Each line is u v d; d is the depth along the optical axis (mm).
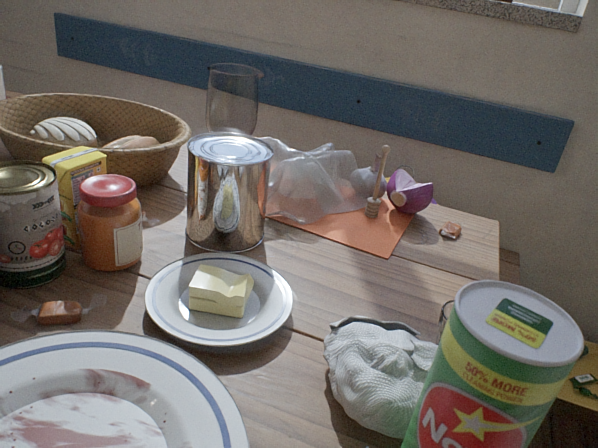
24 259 470
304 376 435
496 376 237
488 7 1076
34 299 475
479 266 643
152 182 712
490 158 1223
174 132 765
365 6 1176
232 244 585
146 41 1397
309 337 485
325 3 1206
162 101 1492
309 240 644
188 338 435
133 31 1398
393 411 367
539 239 1265
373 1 1165
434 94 1183
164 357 407
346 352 404
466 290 275
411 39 1171
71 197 522
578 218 1209
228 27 1319
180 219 647
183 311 482
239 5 1283
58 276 508
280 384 424
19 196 439
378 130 1270
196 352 443
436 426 274
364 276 587
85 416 364
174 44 1370
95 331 421
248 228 585
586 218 1202
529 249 1285
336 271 588
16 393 365
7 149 697
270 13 1264
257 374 430
